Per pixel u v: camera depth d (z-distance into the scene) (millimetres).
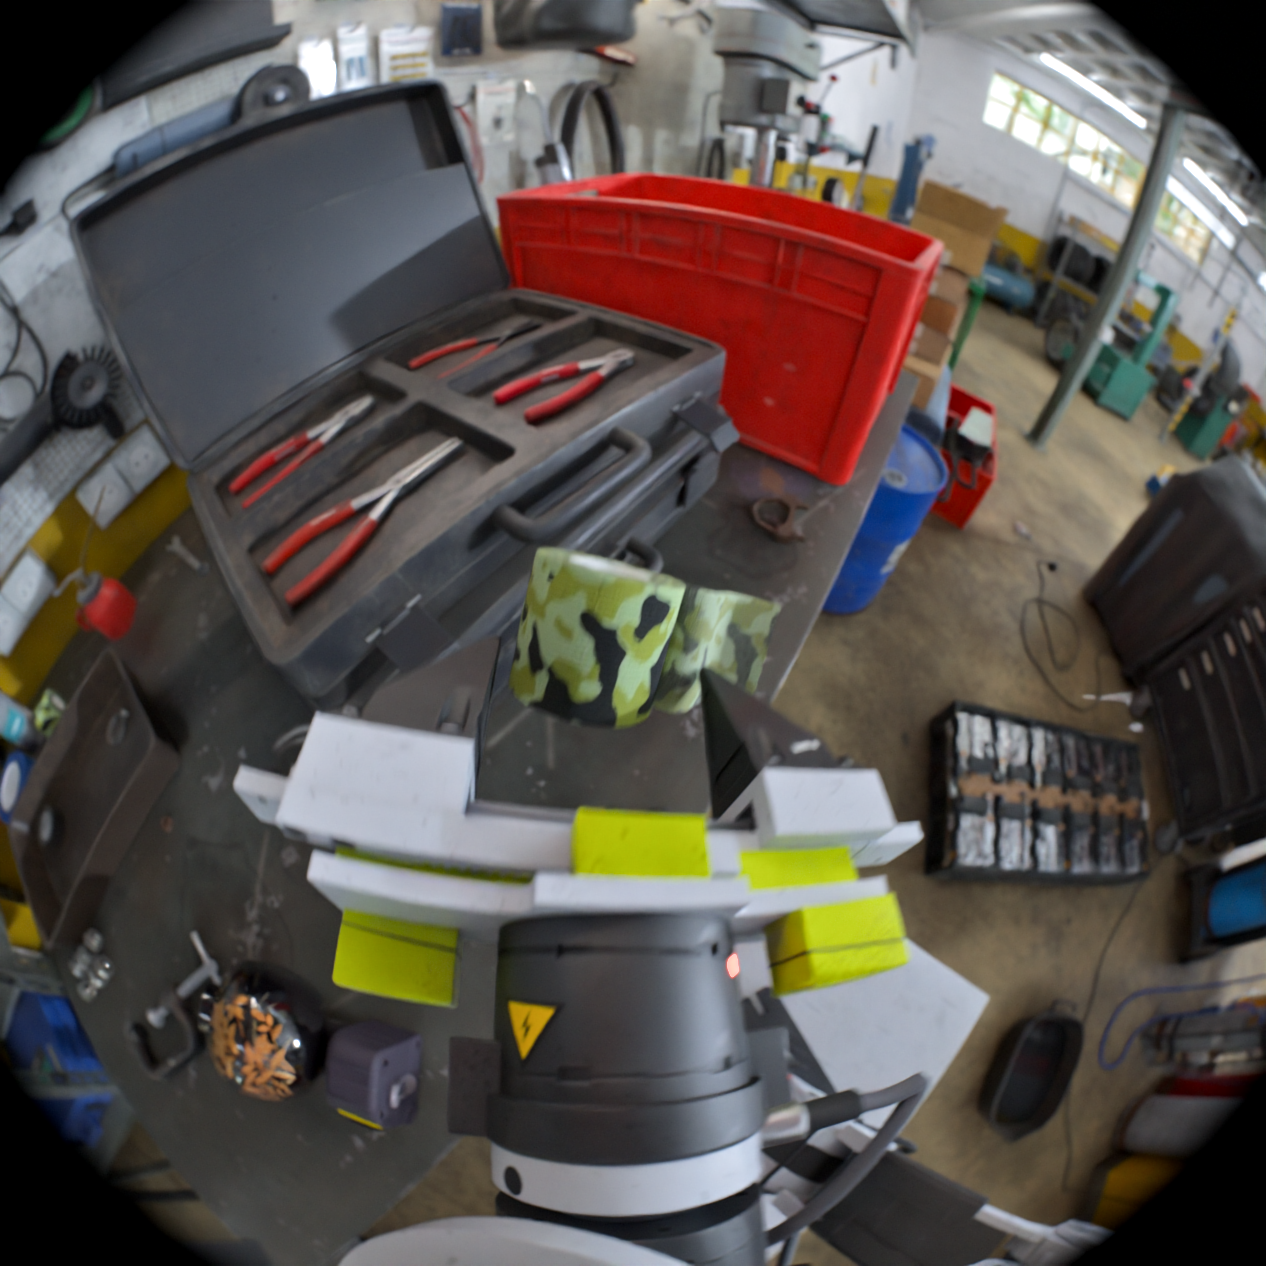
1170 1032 532
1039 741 1184
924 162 2369
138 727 392
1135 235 1038
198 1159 129
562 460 352
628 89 802
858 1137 166
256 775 95
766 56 596
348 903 89
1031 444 2366
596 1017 69
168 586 516
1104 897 983
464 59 479
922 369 1499
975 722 1230
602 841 92
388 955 88
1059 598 1677
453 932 97
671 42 735
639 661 159
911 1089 68
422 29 348
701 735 429
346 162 344
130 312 234
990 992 895
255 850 344
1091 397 3153
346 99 265
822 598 514
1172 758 1052
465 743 112
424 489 365
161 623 480
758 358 539
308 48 249
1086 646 1539
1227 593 867
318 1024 222
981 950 972
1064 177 2568
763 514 582
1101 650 1528
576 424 368
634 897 85
